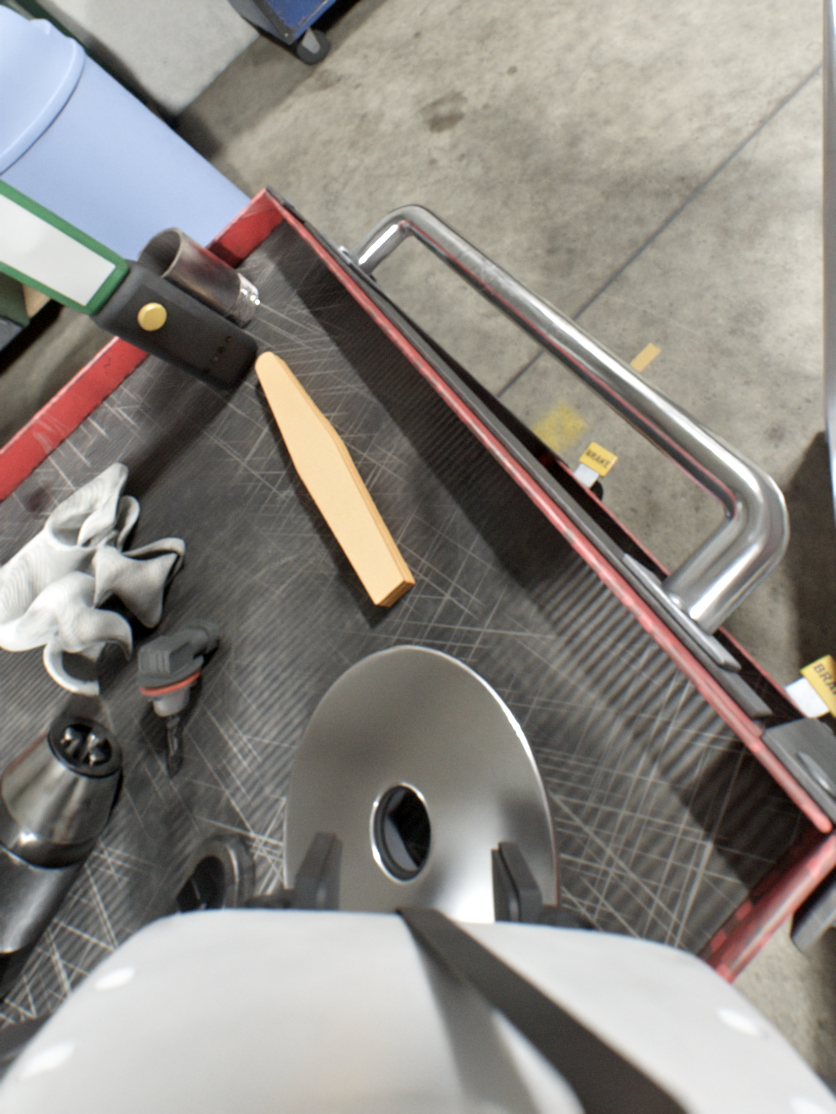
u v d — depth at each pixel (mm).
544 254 1407
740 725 198
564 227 1418
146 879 295
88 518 382
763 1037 84
